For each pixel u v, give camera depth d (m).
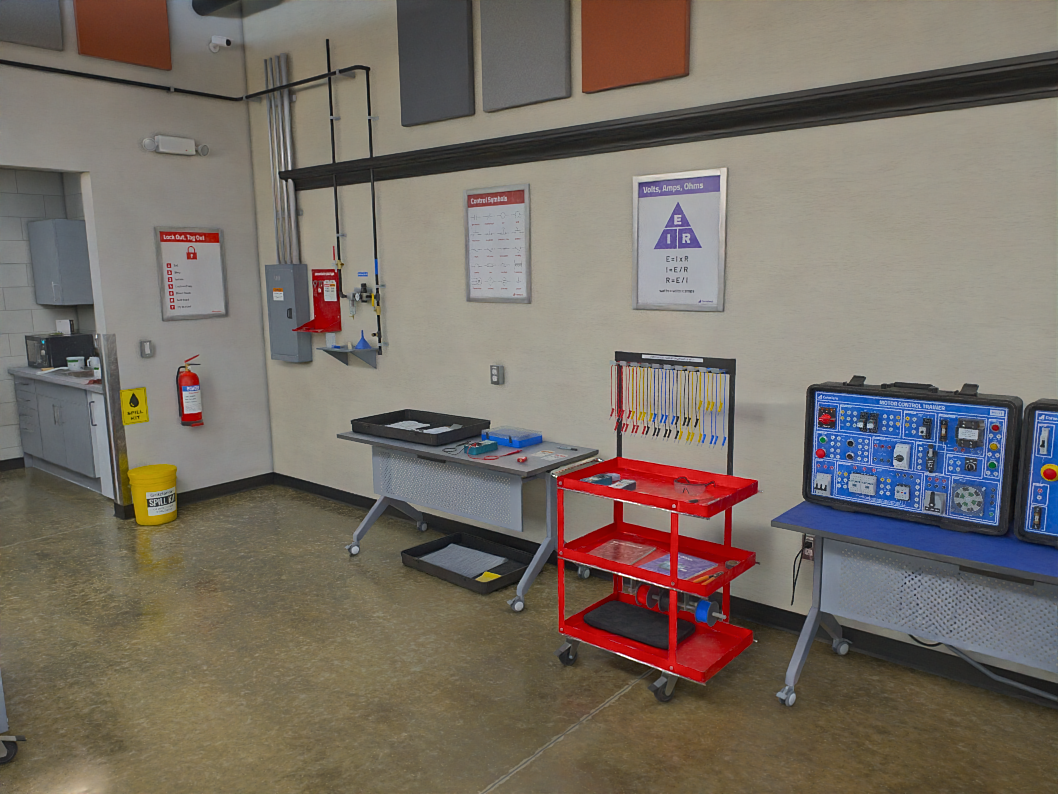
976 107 3.028
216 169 5.966
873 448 3.101
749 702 3.196
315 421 6.101
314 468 6.195
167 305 5.775
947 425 2.914
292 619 4.018
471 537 4.998
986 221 3.057
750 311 3.721
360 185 5.391
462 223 4.830
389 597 4.271
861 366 3.430
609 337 4.251
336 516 5.693
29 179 7.090
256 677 3.448
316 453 6.150
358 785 2.715
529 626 3.902
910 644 3.452
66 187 7.261
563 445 4.446
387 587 4.406
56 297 6.902
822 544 3.260
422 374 5.245
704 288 3.849
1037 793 2.625
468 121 4.688
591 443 4.424
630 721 3.074
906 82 3.092
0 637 3.864
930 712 3.107
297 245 5.876
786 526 3.056
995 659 3.245
